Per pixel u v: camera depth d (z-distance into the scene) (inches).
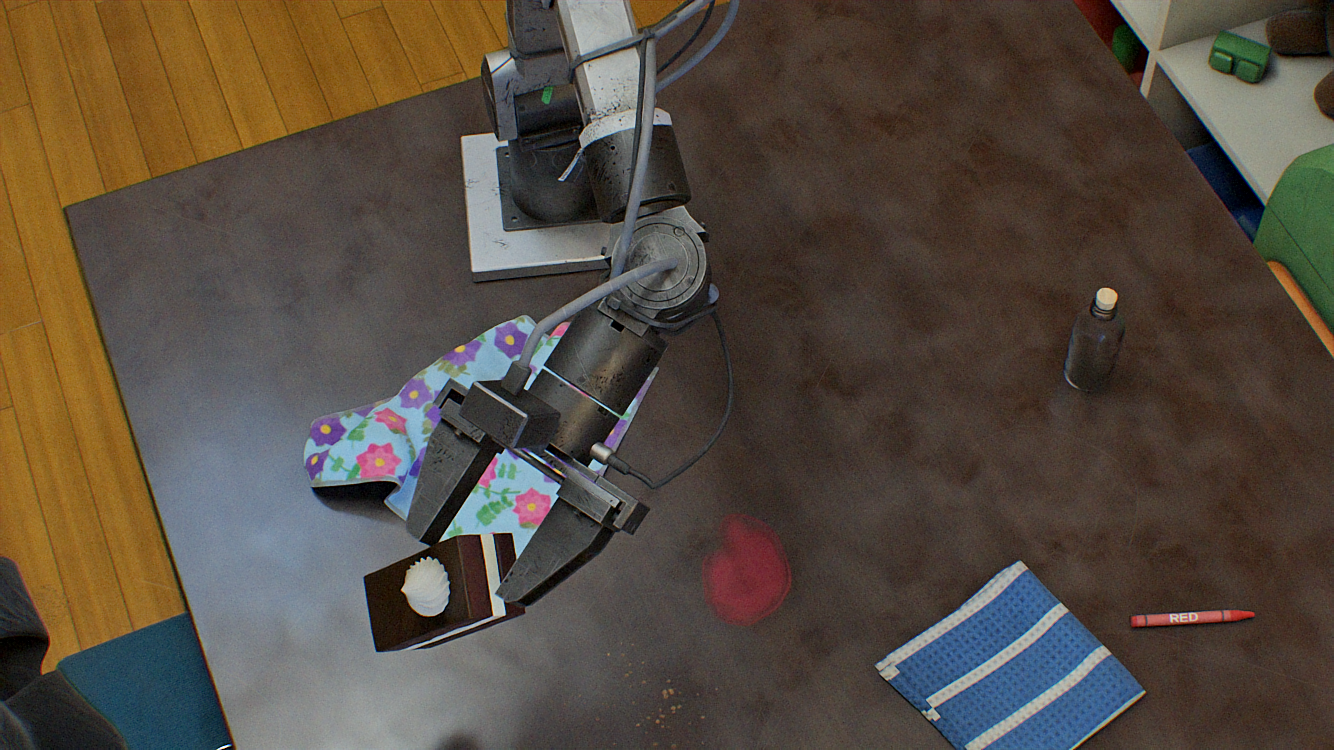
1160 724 57.25
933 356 64.57
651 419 63.22
